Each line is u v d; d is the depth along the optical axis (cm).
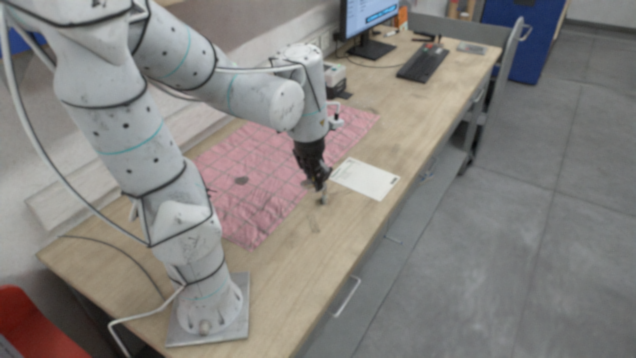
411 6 282.9
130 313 100.0
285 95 74.2
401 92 186.9
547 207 253.9
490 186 270.2
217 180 139.3
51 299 125.3
